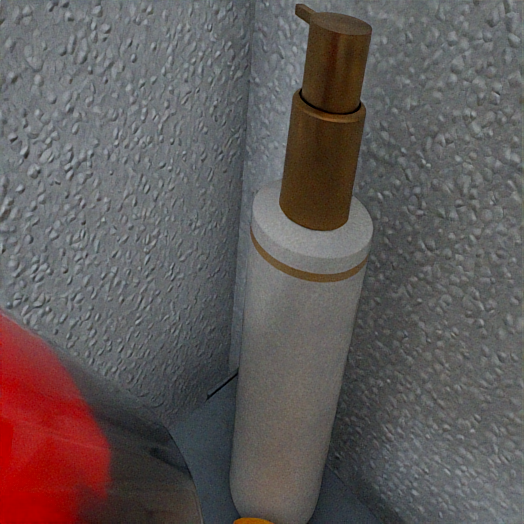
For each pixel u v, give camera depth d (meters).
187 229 0.316
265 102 0.307
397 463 0.309
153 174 0.280
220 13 0.276
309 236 0.208
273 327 0.222
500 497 0.265
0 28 0.199
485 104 0.218
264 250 0.211
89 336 0.288
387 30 0.240
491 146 0.221
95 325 0.289
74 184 0.246
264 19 0.291
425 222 0.252
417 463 0.298
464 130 0.227
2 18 0.198
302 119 0.195
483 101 0.218
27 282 0.247
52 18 0.211
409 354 0.281
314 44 0.187
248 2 0.288
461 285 0.248
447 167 0.237
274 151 0.312
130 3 0.235
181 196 0.302
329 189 0.202
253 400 0.247
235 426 0.273
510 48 0.206
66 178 0.242
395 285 0.275
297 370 0.228
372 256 0.280
